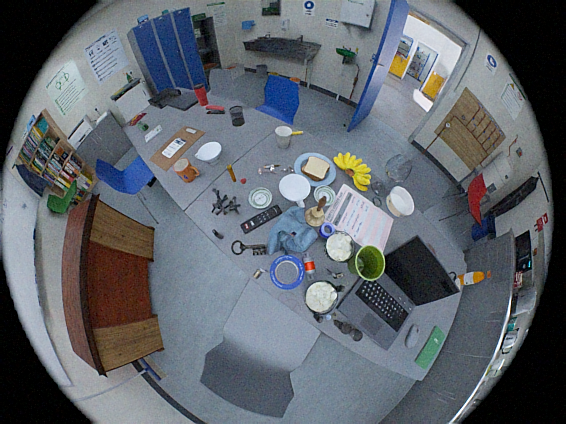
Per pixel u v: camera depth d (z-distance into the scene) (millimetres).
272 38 1798
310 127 1888
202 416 599
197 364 879
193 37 1300
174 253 1257
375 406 614
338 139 1812
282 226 539
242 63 2648
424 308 449
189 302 1100
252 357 593
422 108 2682
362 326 439
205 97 900
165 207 1434
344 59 1440
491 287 478
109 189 1550
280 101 1202
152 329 884
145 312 899
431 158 1767
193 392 737
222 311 1089
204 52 1725
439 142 1480
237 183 677
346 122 1977
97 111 1095
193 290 1142
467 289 835
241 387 382
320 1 834
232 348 593
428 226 601
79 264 418
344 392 764
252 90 2331
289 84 1017
